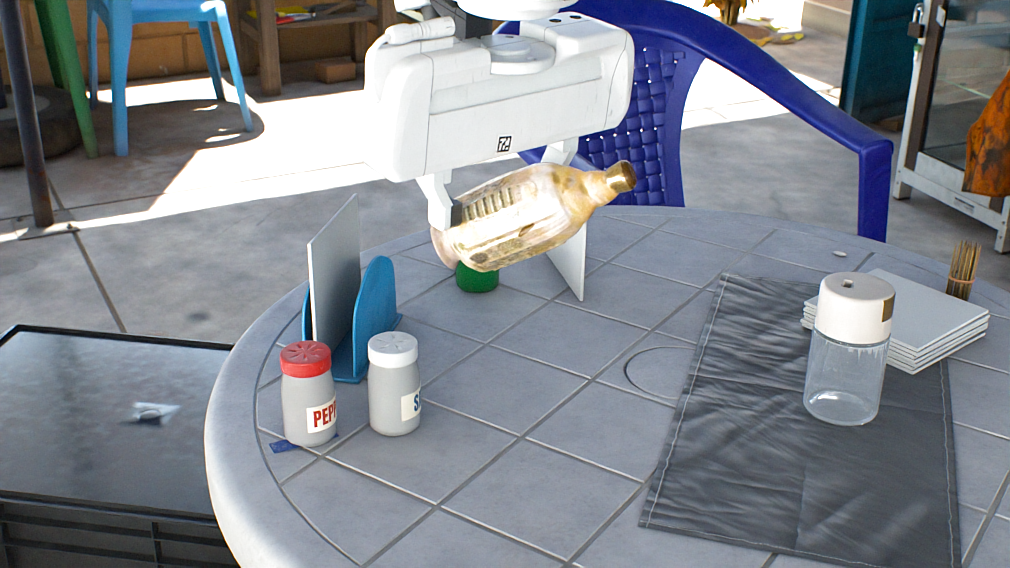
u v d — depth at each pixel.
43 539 1.349
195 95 4.209
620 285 1.178
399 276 1.190
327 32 4.652
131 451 1.411
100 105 4.085
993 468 0.895
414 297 1.149
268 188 3.383
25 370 1.582
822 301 0.918
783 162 3.644
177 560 1.323
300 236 3.071
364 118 0.703
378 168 0.702
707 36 2.018
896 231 3.155
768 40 5.029
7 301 2.707
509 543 0.805
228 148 3.694
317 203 3.283
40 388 1.540
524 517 0.832
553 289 1.168
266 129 3.870
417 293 1.156
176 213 3.203
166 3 3.654
